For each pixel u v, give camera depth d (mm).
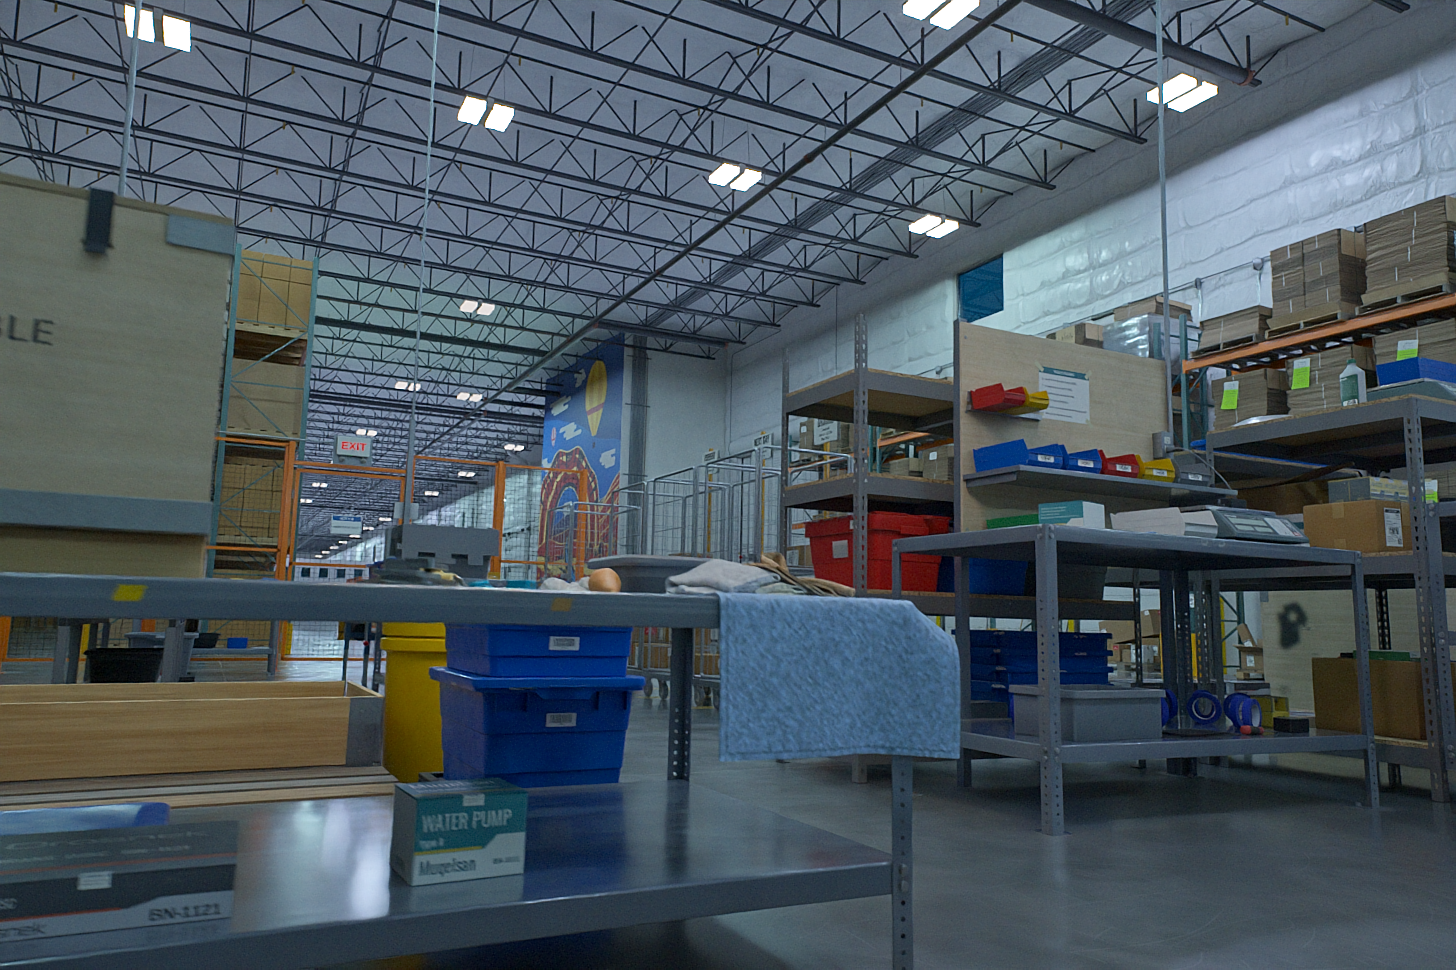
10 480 1221
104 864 1274
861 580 3846
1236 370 15212
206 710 2816
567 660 2516
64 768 2659
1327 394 13093
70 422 1255
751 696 1545
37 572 1251
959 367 3936
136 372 1294
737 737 1526
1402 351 12289
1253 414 13956
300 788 2551
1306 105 15195
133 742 2732
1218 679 4594
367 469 10988
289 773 2789
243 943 1212
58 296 1264
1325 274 13230
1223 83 16450
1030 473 3668
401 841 1499
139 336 1300
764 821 1949
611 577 2054
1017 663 4303
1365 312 12741
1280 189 15452
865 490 3899
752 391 30232
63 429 1251
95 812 1836
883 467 21710
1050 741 2919
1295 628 6139
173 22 13601
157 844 1385
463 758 2599
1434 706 3792
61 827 1707
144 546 1307
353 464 10928
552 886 1443
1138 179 17851
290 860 1573
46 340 1253
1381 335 12541
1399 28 14084
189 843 1392
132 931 1220
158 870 1249
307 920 1268
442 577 1724
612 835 1792
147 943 1176
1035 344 4116
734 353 31388
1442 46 13591
